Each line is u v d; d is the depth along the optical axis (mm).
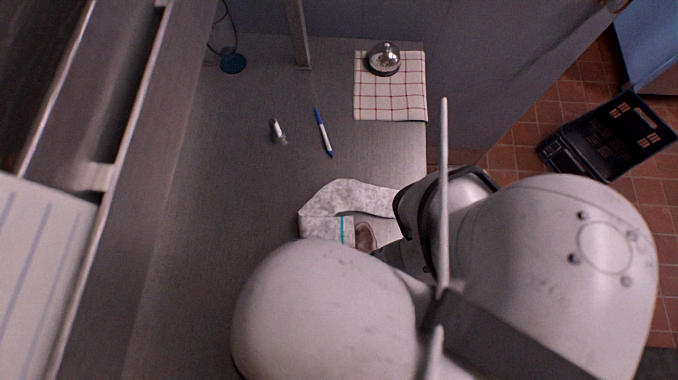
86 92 118
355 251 152
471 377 114
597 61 1892
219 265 598
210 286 585
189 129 693
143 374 537
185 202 638
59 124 108
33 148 99
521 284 125
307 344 117
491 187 270
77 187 116
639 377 1337
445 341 114
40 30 140
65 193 111
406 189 363
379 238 618
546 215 133
